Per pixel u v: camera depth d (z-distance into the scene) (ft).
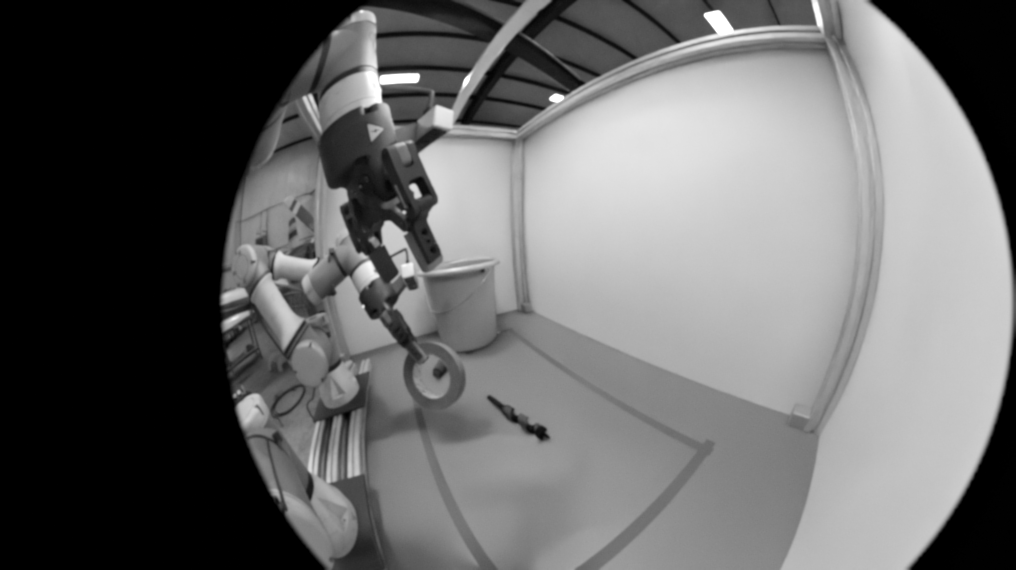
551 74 5.777
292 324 0.482
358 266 0.841
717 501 0.829
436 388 1.569
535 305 3.364
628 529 0.732
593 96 1.792
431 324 2.582
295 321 0.512
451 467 0.923
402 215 0.398
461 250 2.721
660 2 7.921
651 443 1.251
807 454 0.958
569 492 0.921
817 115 0.780
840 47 0.352
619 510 0.833
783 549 0.473
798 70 0.705
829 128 0.765
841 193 0.863
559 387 1.773
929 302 0.272
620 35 12.542
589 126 1.965
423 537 0.464
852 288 0.914
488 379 1.795
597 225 2.195
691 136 1.385
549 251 2.828
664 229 1.740
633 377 1.924
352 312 1.711
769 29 0.586
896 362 0.426
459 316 2.028
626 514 0.811
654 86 1.413
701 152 1.380
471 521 0.652
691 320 1.758
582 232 2.355
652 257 1.872
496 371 1.921
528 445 1.196
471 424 1.282
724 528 0.676
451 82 14.064
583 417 1.467
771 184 1.145
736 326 1.523
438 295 1.898
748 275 1.397
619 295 2.202
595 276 2.364
